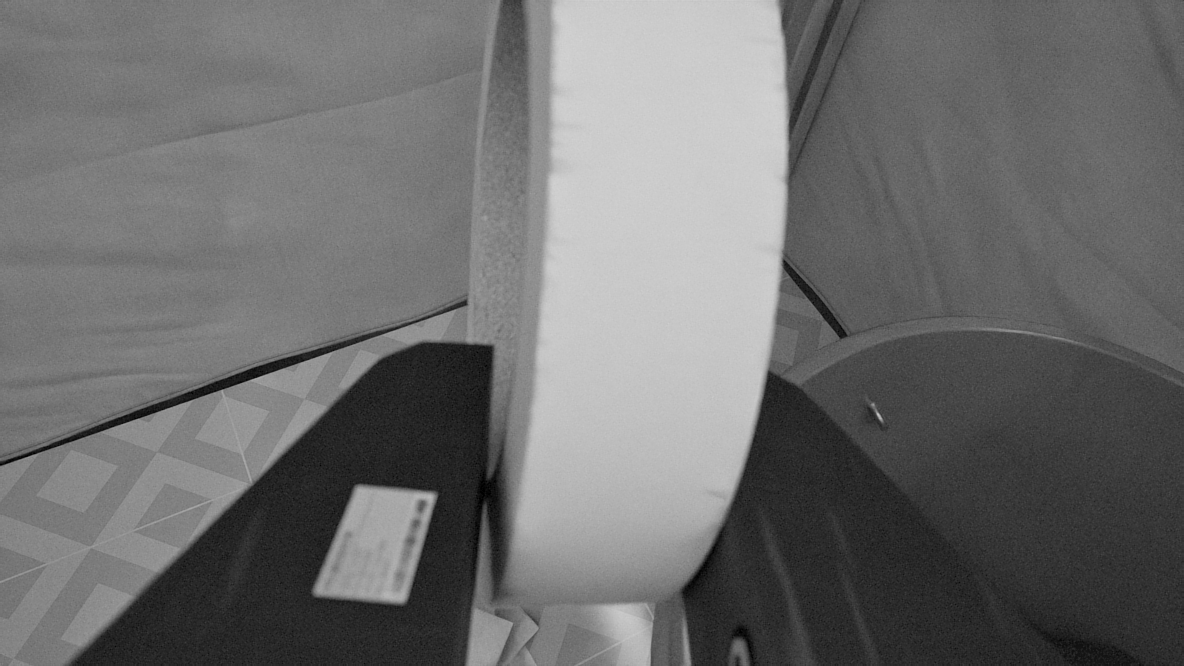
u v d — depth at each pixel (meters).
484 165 0.164
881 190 0.570
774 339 0.645
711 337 0.081
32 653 0.463
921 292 0.563
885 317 0.606
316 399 0.575
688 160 0.079
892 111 0.536
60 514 0.510
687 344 0.081
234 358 0.567
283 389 0.577
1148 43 0.378
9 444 0.518
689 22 0.081
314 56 0.413
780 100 0.082
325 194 0.487
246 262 0.503
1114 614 0.370
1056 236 0.451
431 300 0.613
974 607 0.084
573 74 0.077
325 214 0.500
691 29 0.081
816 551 0.088
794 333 0.650
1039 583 0.397
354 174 0.485
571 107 0.077
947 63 0.486
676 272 0.079
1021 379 0.329
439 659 0.072
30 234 0.417
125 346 0.507
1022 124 0.452
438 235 0.562
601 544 0.093
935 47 0.489
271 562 0.080
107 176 0.413
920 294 0.565
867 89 0.546
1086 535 0.366
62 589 0.485
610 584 0.102
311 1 0.390
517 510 0.088
